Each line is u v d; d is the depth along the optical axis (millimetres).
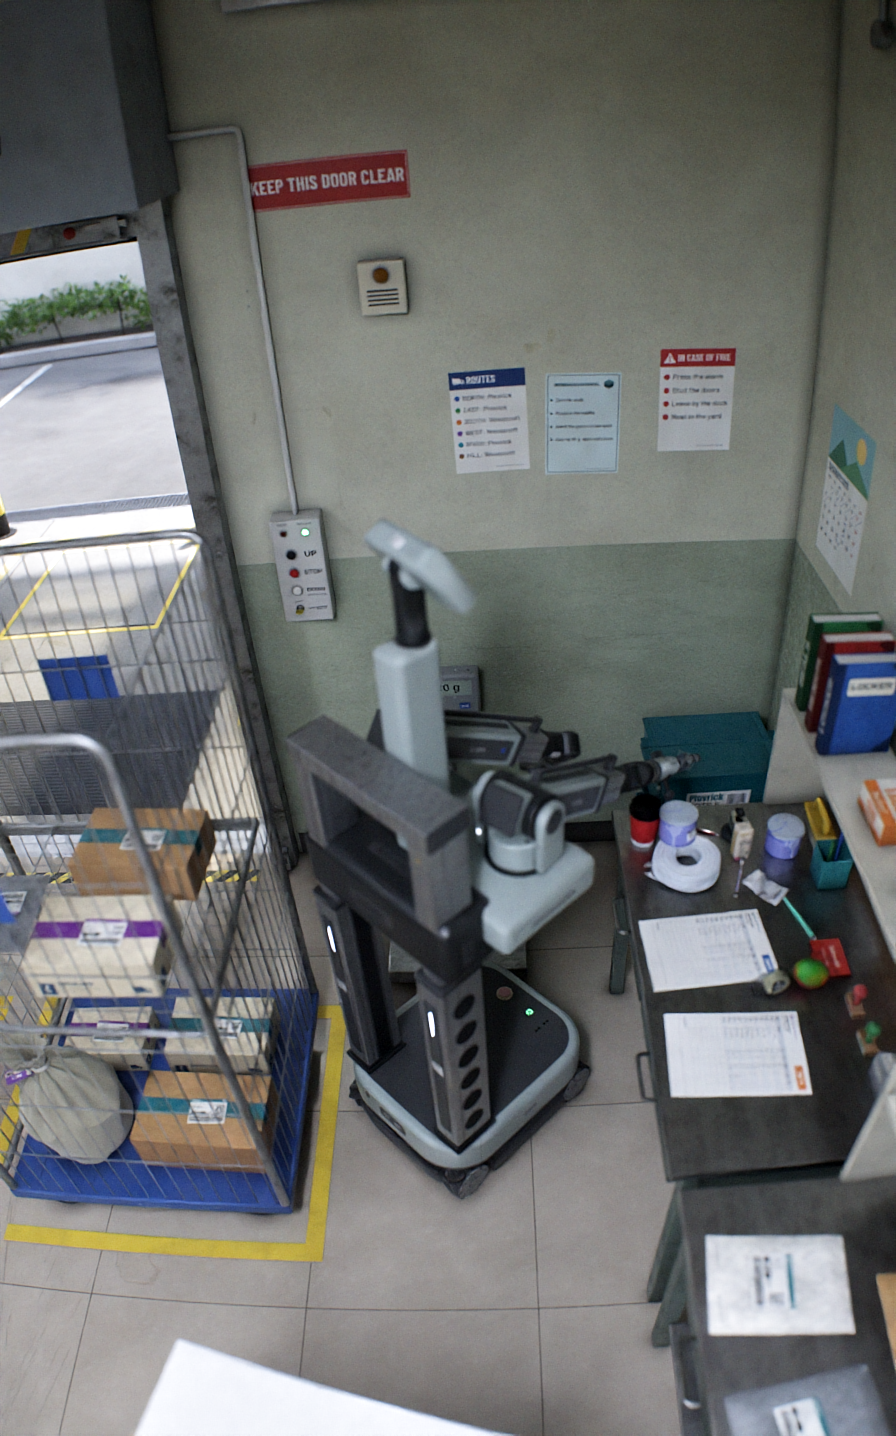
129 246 10319
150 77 1951
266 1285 2274
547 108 2079
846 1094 1800
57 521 6418
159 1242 2376
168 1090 2412
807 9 1894
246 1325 2186
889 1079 1393
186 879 2111
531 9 1937
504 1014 2633
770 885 2277
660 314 2383
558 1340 2113
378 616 2970
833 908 2202
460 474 2679
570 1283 2230
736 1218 1564
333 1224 2409
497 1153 2438
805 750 2398
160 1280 2289
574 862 1936
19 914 2123
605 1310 2164
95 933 1943
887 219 1865
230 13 1946
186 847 2143
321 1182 2512
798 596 2774
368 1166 2547
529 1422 1955
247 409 2569
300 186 2203
